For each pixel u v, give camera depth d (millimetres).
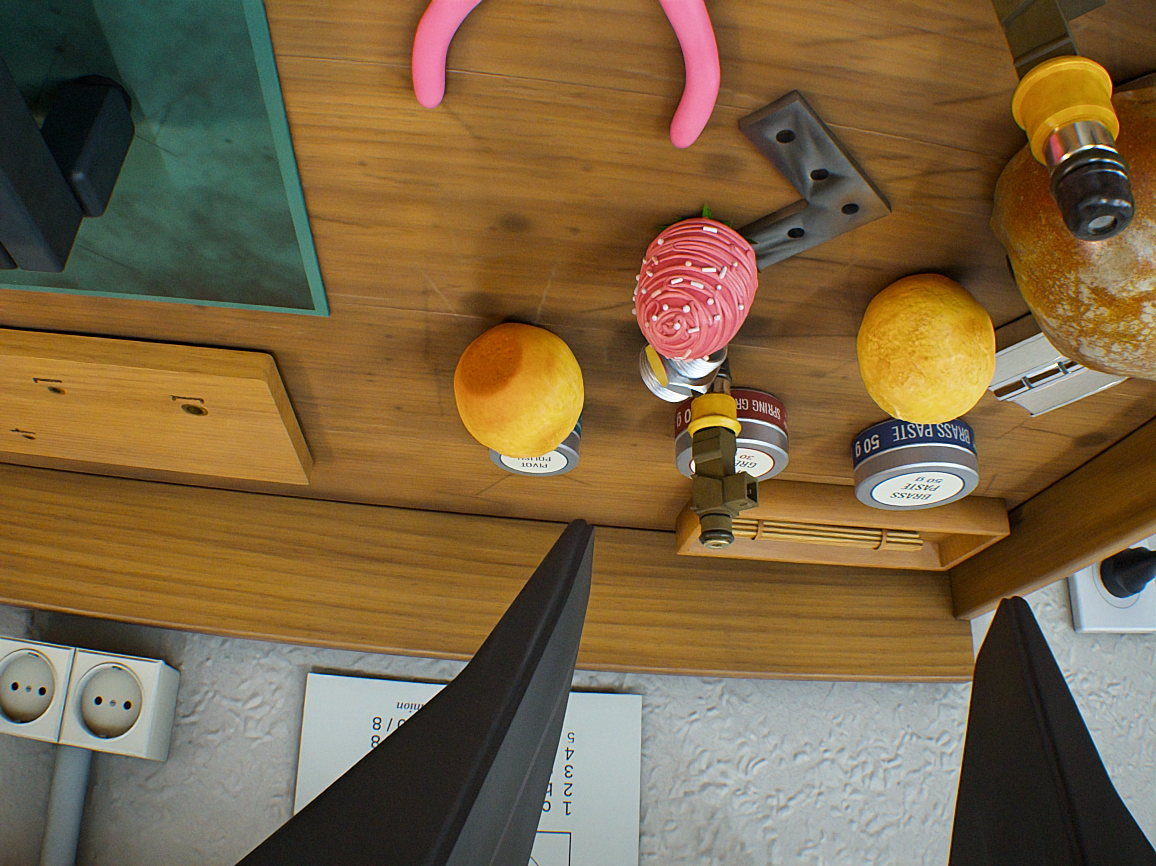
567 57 219
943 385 272
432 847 66
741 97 228
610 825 497
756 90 225
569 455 387
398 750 74
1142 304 202
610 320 334
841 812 518
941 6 194
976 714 97
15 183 179
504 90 230
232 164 257
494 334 321
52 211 199
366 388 396
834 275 299
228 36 211
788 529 500
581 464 465
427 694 516
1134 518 388
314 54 219
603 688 535
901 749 539
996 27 197
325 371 383
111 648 504
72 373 360
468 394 316
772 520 500
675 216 274
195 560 509
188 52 215
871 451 399
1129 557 572
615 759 513
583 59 219
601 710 524
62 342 353
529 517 548
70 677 457
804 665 530
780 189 260
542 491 505
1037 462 437
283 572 514
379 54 219
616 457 455
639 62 219
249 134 245
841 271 297
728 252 260
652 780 515
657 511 527
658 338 260
